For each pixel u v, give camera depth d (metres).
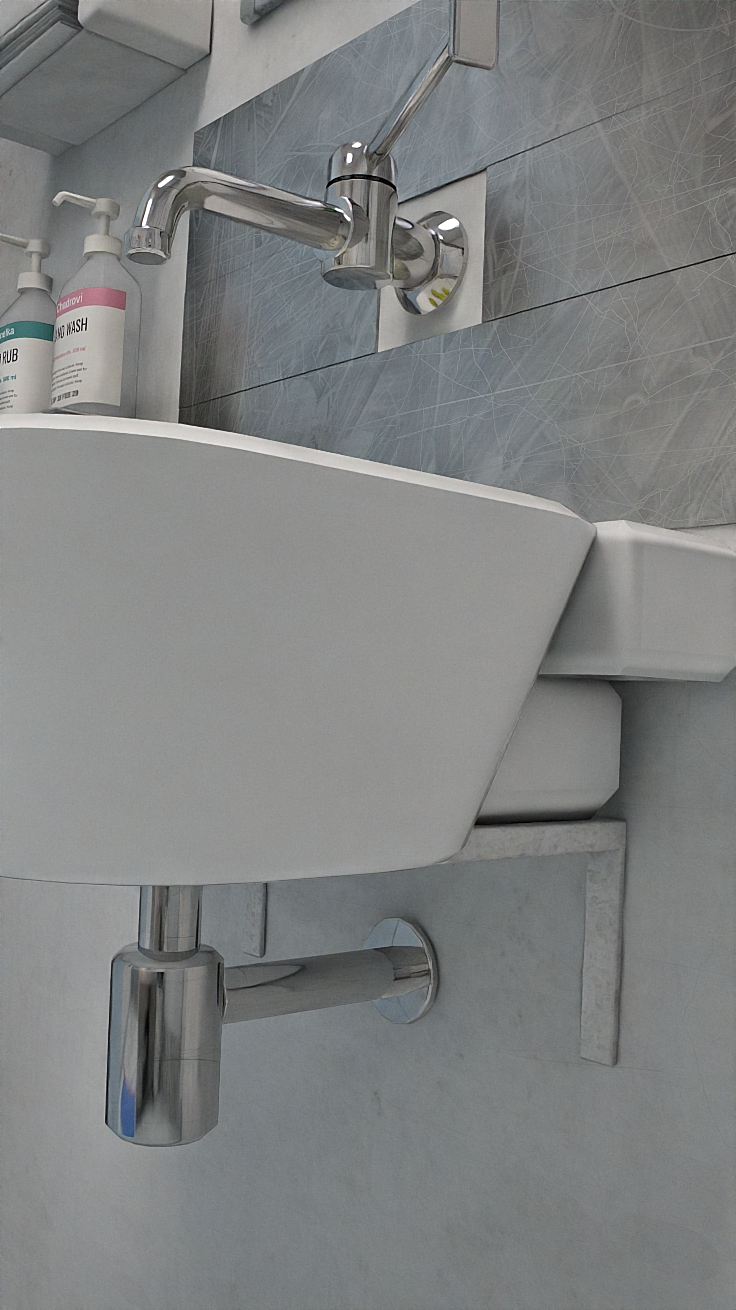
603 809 0.671
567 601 0.548
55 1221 1.118
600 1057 0.655
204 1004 0.650
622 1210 0.644
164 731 0.416
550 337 0.715
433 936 0.765
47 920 1.159
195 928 0.665
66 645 0.402
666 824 0.639
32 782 0.419
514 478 0.731
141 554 0.396
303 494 0.421
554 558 0.511
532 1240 0.690
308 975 0.717
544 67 0.730
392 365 0.821
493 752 0.527
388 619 0.460
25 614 0.399
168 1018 0.640
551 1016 0.690
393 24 0.841
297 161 0.917
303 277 0.903
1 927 1.234
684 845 0.630
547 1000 0.693
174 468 0.390
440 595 0.473
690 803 0.629
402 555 0.456
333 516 0.431
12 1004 1.207
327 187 0.766
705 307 0.635
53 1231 1.120
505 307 0.744
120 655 0.404
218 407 0.979
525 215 0.736
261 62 0.968
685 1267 0.613
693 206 0.643
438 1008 0.758
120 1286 1.026
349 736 0.463
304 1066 0.854
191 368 1.013
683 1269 0.614
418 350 0.802
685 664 0.575
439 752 0.495
